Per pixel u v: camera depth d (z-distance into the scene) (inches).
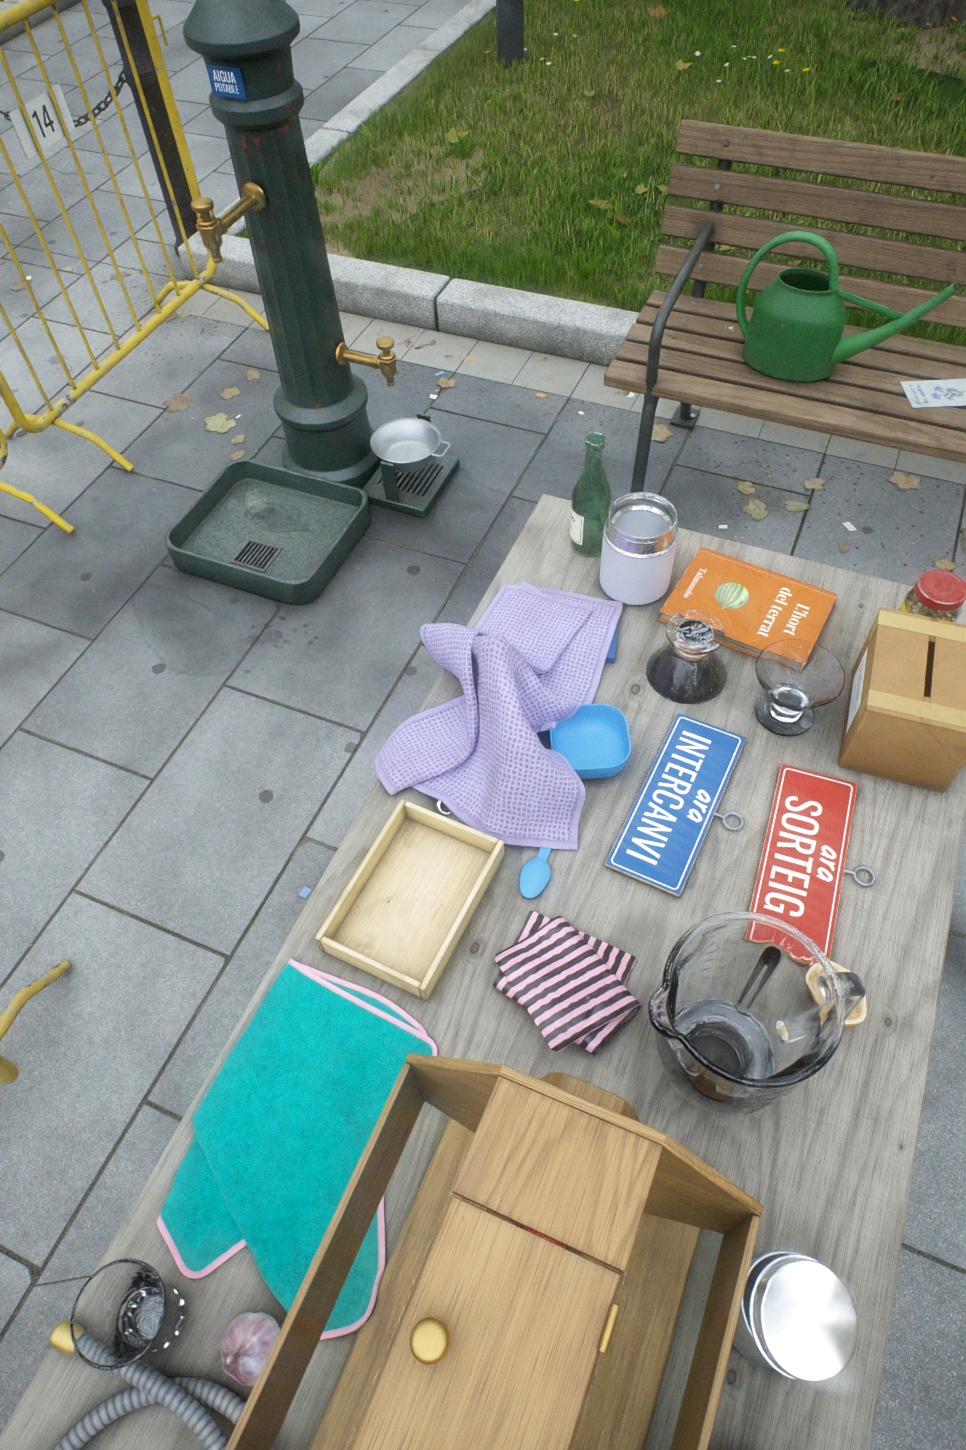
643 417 88.03
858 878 42.01
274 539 99.18
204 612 94.39
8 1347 57.84
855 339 80.56
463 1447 19.09
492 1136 22.62
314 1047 38.22
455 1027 38.75
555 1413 19.37
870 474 102.89
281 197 80.25
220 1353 32.33
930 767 43.27
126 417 114.36
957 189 78.82
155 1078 67.30
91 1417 30.85
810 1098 36.56
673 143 142.39
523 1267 20.96
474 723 44.98
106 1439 31.01
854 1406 30.78
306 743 84.27
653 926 41.04
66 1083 67.28
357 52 182.18
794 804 44.04
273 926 73.89
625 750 45.44
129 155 158.49
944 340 109.00
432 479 103.36
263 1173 35.38
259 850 77.98
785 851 42.60
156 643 92.14
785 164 82.64
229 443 110.50
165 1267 33.95
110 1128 65.34
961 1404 54.35
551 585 53.50
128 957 72.81
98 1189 63.04
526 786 42.21
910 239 123.19
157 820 80.10
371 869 42.65
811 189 82.95
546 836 43.40
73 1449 30.42
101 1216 62.05
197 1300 33.30
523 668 43.57
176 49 187.05
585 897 41.98
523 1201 21.75
